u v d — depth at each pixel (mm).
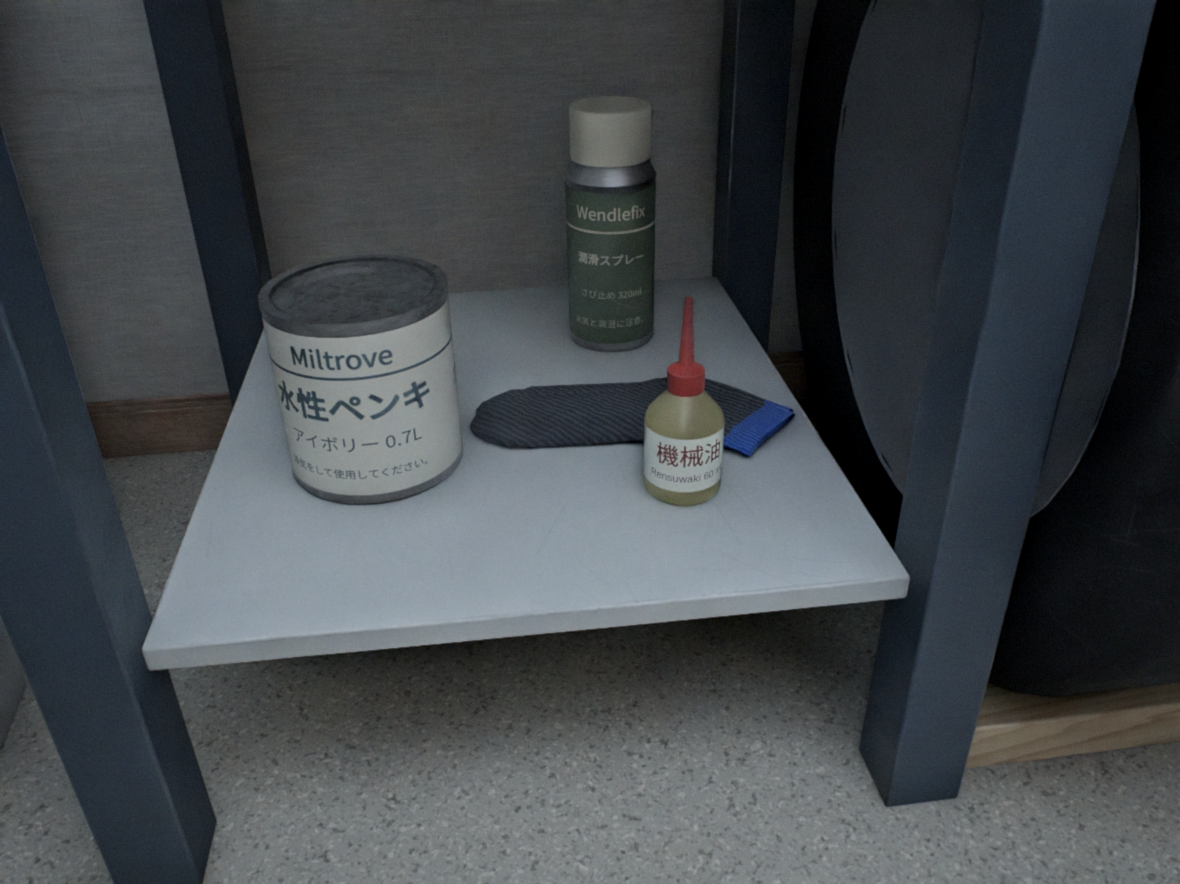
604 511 567
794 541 539
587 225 701
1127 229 445
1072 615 470
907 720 537
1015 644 525
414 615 492
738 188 815
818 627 709
